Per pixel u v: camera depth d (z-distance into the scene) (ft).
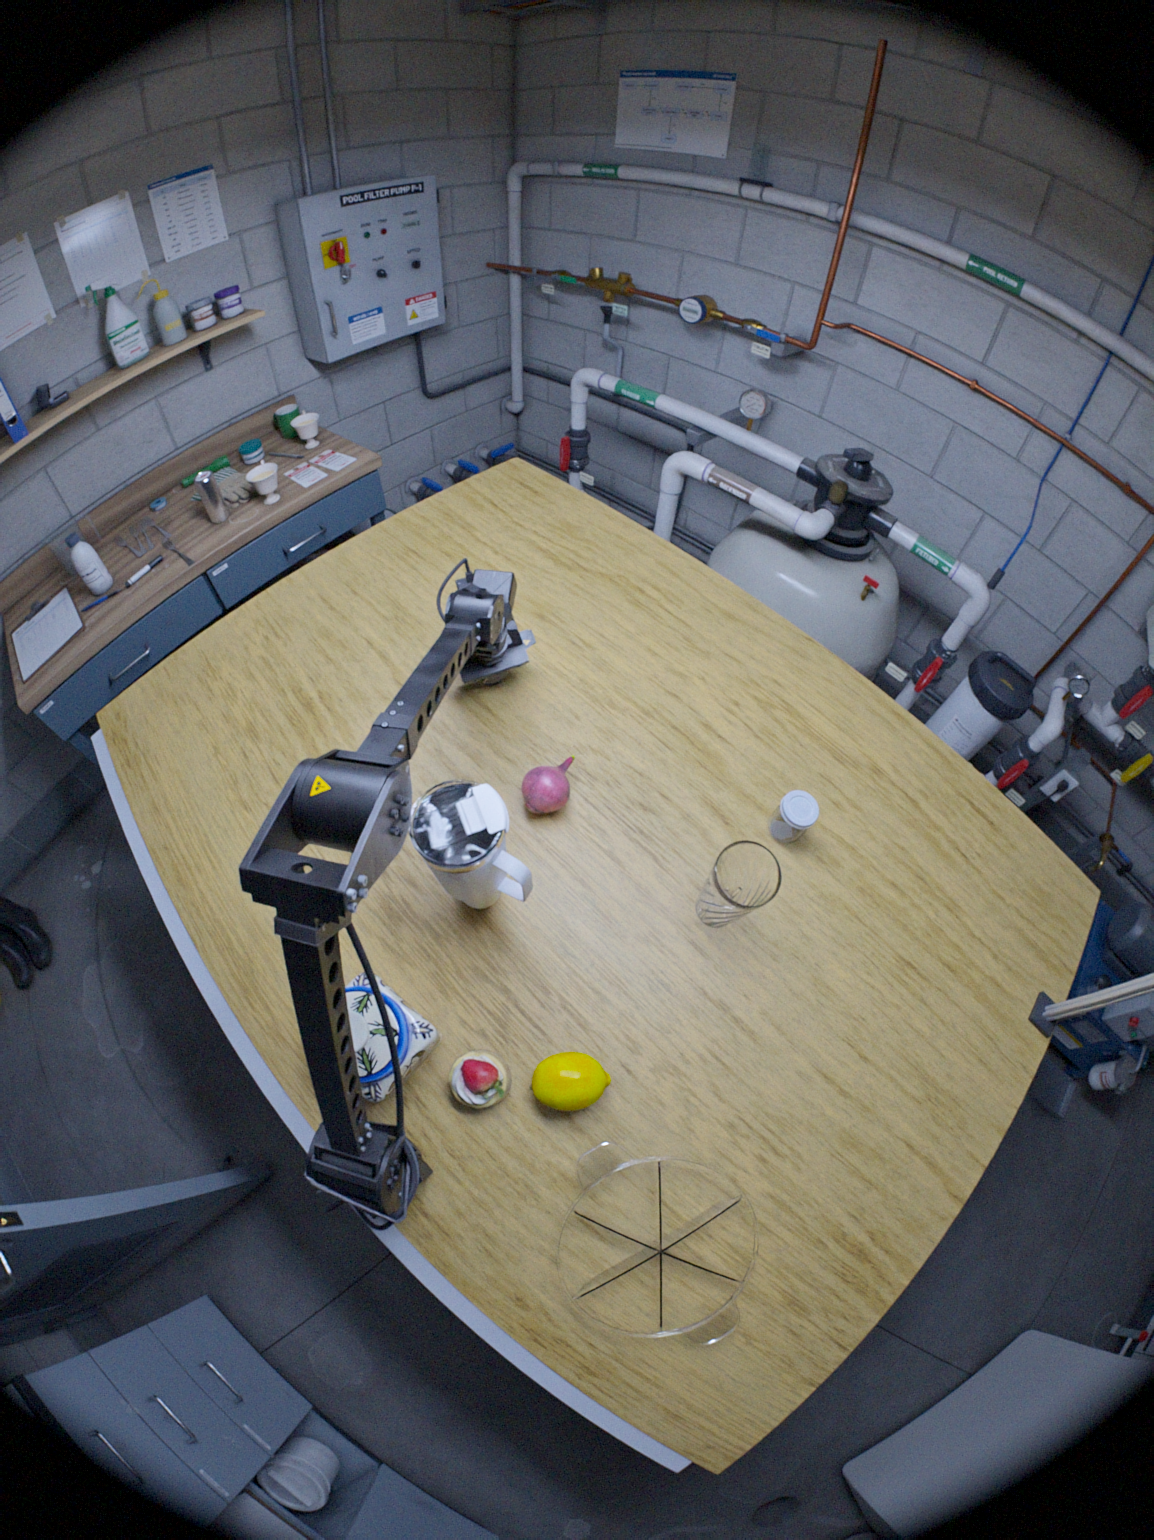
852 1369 3.013
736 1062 2.208
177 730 2.978
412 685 1.777
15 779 4.693
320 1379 2.918
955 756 3.060
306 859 1.175
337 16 1.666
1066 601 3.992
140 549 3.975
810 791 2.903
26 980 4.508
